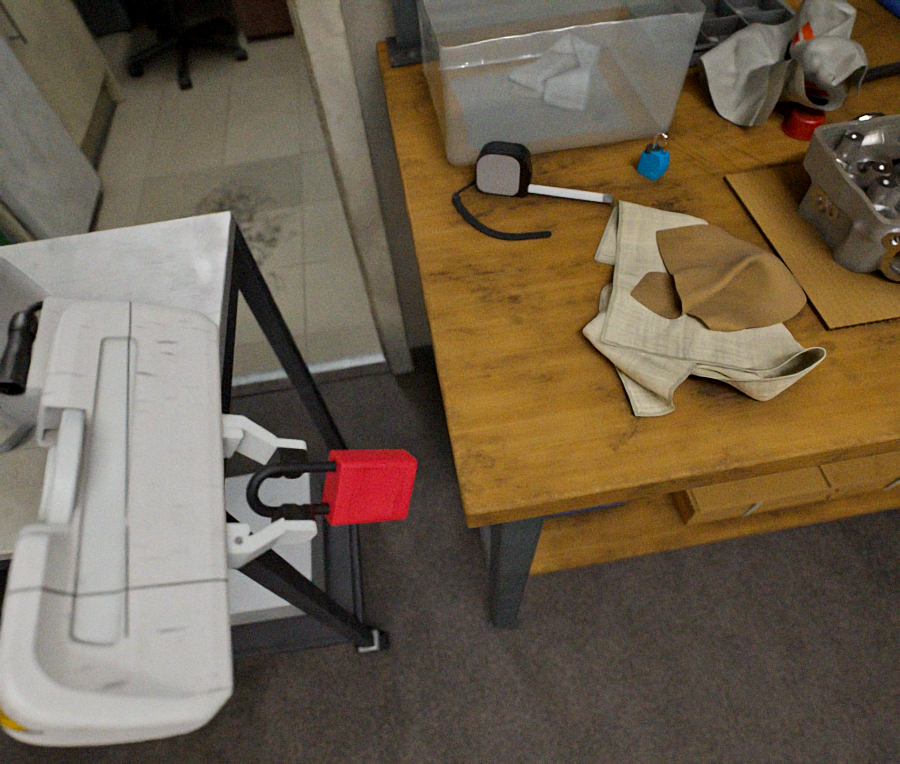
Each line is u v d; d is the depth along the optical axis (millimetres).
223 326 556
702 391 473
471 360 505
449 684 1158
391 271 1236
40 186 1714
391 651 1199
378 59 860
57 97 1937
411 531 1339
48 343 259
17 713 167
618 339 483
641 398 469
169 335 281
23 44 1792
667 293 520
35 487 464
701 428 454
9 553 437
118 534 217
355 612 1054
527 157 584
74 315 259
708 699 1112
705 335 489
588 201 608
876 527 1270
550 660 1170
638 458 444
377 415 1517
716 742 1072
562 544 1123
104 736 190
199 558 225
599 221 590
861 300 506
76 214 1884
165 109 2414
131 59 2514
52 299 273
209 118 2351
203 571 223
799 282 522
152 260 603
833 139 529
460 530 1333
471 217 602
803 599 1199
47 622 182
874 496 1132
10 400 472
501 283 552
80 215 1907
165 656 199
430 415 1507
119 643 194
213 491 246
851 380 469
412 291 1322
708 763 1055
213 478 249
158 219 2018
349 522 300
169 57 2659
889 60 718
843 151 525
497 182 608
